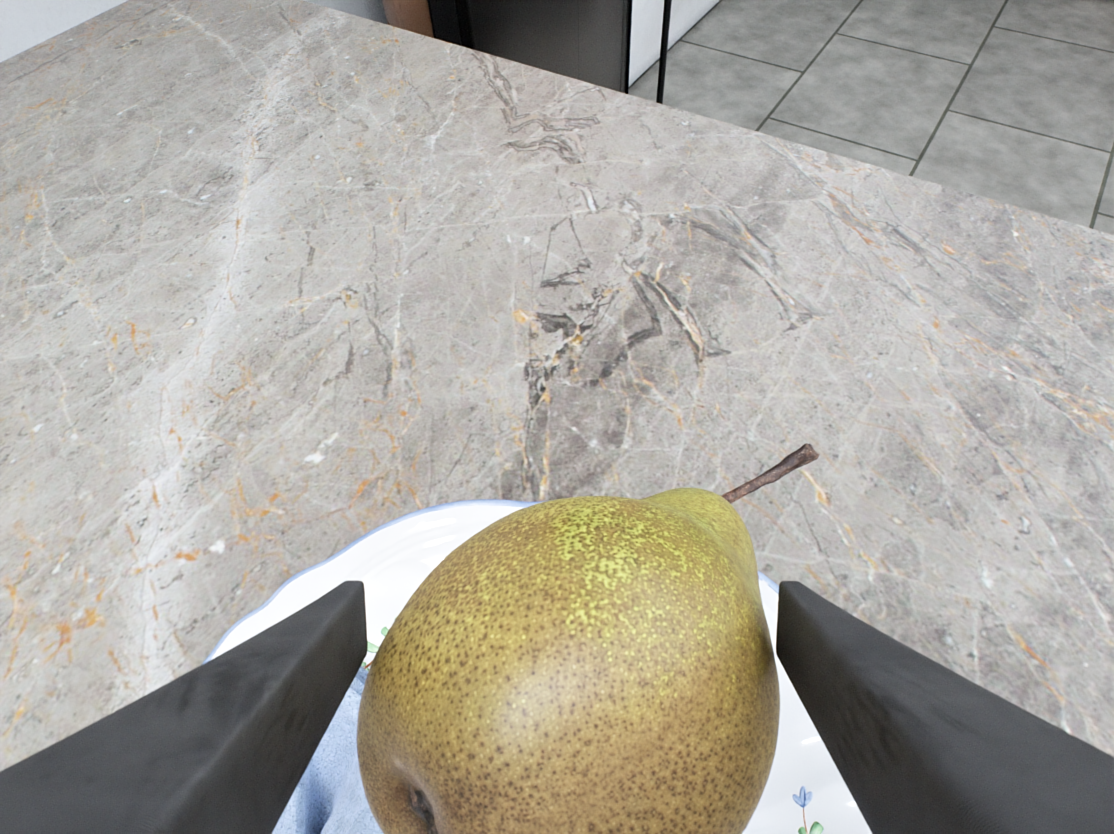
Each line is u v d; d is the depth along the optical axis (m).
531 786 0.102
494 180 0.601
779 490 0.411
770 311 0.498
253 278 0.536
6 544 0.406
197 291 0.530
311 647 0.104
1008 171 1.901
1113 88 2.129
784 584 0.127
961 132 2.017
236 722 0.083
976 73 2.205
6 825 0.065
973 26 2.386
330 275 0.535
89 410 0.464
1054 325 0.481
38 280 0.543
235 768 0.080
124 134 0.663
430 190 0.595
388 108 0.675
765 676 0.121
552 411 0.451
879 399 0.448
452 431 0.444
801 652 0.116
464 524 0.336
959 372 0.459
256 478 0.428
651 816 0.105
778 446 0.429
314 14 0.800
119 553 0.400
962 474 0.413
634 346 0.482
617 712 0.104
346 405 0.459
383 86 0.700
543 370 0.472
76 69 0.741
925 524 0.395
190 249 0.559
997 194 1.844
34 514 0.418
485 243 0.552
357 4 1.202
